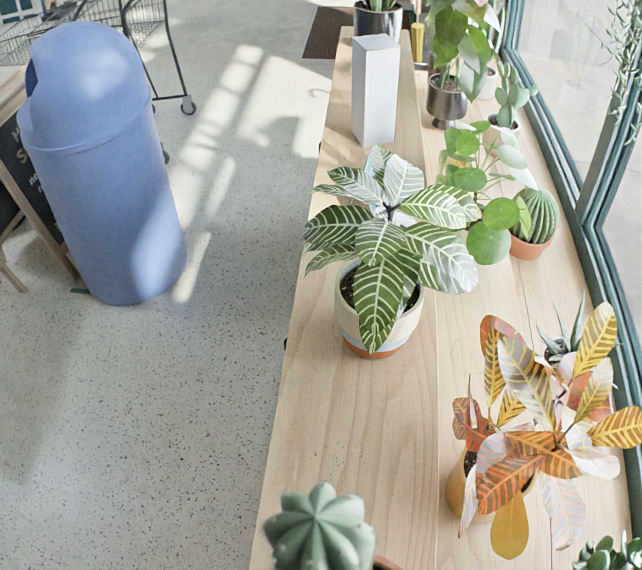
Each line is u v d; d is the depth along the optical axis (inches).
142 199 66.79
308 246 27.96
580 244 52.76
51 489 57.39
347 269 30.10
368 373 30.40
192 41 147.07
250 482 58.89
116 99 55.61
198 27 155.58
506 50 85.03
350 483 25.84
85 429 63.58
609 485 35.51
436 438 27.31
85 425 63.99
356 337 28.92
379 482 25.79
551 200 48.56
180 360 70.99
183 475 59.50
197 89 123.91
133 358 71.31
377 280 23.61
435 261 22.48
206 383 68.44
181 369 69.99
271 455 27.11
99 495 57.28
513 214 35.67
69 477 58.72
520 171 37.69
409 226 24.09
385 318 23.12
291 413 28.82
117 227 66.69
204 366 70.26
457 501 28.51
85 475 59.05
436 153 55.61
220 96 120.50
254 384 68.19
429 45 139.52
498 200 36.39
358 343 29.68
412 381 29.88
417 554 22.92
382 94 42.12
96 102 53.83
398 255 24.11
